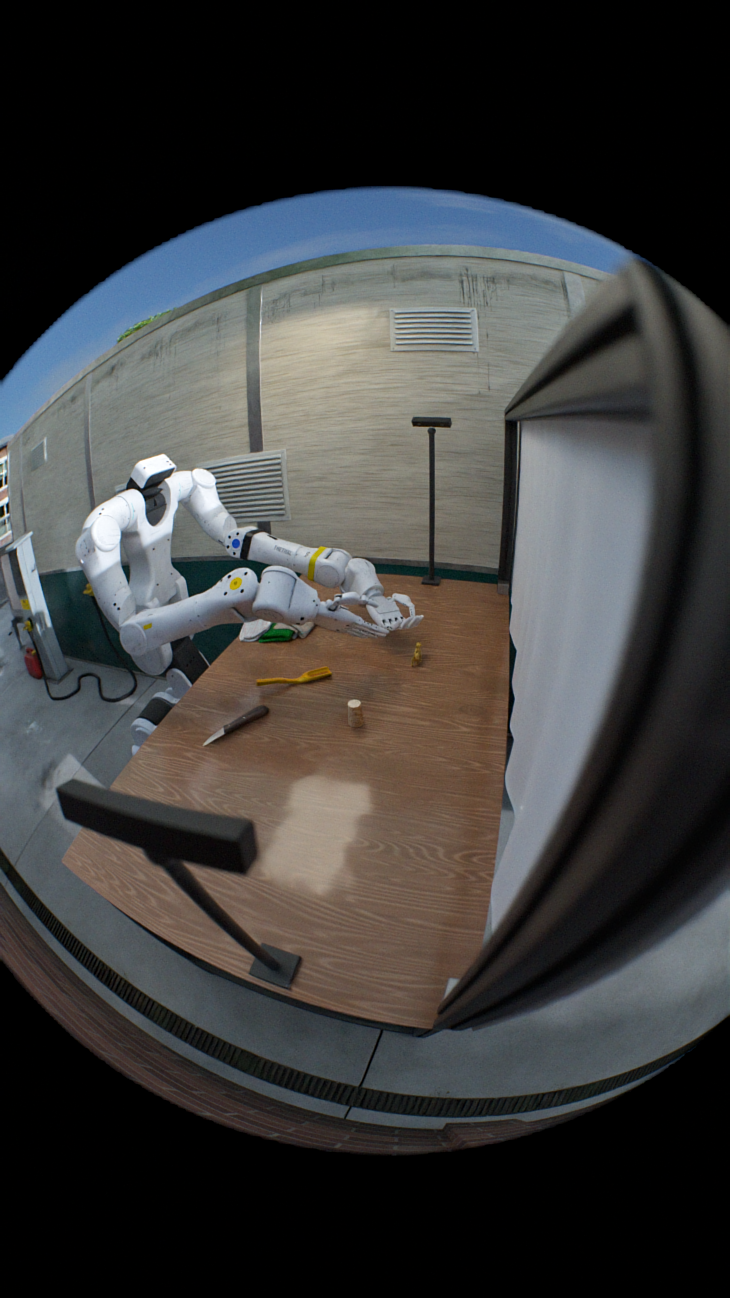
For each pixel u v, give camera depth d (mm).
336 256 802
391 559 1548
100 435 1439
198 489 1061
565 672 343
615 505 214
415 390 1153
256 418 1316
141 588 987
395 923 504
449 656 1056
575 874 82
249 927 486
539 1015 810
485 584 1426
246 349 1130
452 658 1048
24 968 271
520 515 1124
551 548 481
